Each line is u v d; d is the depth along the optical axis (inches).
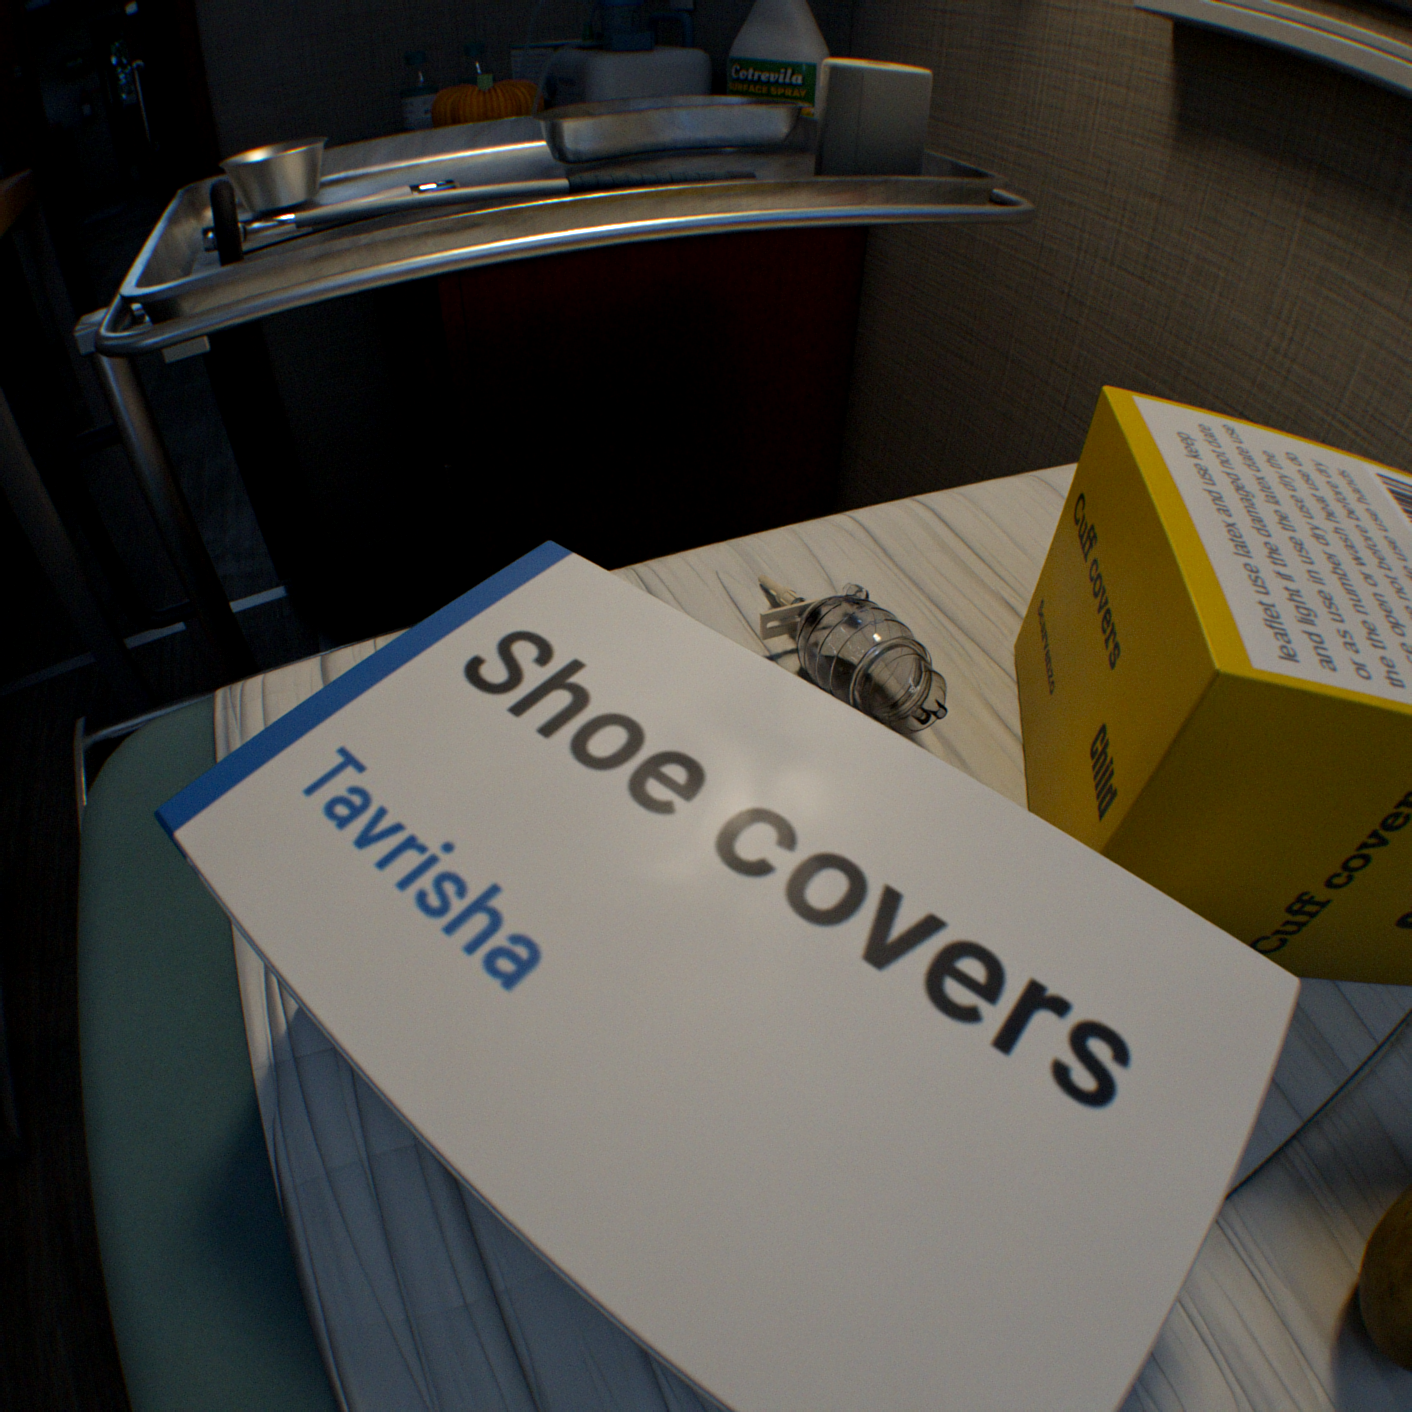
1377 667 6.03
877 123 13.92
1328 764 6.30
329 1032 5.01
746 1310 3.95
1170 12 13.13
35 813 48.79
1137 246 19.22
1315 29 10.26
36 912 43.60
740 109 18.23
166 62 32.70
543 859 5.94
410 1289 6.90
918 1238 4.19
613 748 6.64
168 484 17.35
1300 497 7.94
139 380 15.55
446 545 40.24
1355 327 14.28
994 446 28.21
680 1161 4.54
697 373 31.86
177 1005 8.94
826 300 31.60
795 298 31.01
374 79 38.51
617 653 7.37
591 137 17.02
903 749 6.65
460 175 17.98
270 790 6.31
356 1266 7.01
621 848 6.01
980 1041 5.01
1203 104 15.08
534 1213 4.30
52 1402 24.82
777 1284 4.05
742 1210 4.34
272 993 9.02
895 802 6.30
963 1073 4.87
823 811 6.24
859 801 6.31
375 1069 4.85
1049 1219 4.21
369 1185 7.60
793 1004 5.21
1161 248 18.52
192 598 19.69
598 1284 4.04
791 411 35.05
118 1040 8.56
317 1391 6.17
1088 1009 5.12
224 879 5.74
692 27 27.08
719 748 6.65
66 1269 29.74
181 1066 8.42
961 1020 5.11
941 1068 4.90
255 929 5.47
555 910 5.66
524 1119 4.69
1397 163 11.27
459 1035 5.03
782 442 36.09
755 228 12.77
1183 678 6.55
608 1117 4.71
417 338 27.80
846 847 6.03
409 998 5.19
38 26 189.28
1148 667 7.37
